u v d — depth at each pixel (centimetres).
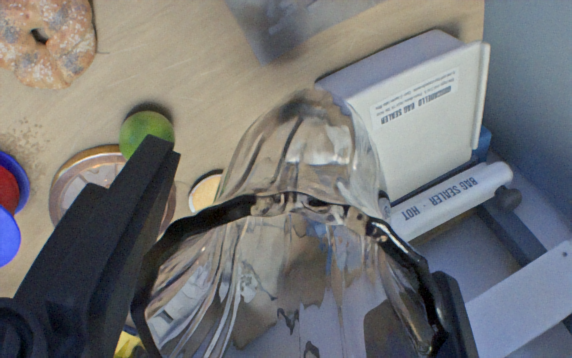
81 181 29.9
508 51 39.5
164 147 5.2
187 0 21.0
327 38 28.6
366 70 30.5
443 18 29.6
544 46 32.7
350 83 30.4
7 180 24.4
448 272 55.9
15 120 22.2
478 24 31.2
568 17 26.0
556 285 38.6
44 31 17.7
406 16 28.5
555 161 44.9
